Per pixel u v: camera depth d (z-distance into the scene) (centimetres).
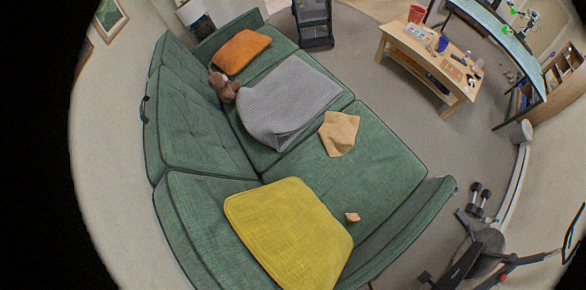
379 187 70.2
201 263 17.2
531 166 81.9
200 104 62.9
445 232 94.7
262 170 75.1
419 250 91.2
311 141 79.2
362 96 136.8
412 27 115.4
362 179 72.3
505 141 120.9
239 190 51.1
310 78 88.6
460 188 107.0
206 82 87.1
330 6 109.6
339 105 86.7
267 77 90.4
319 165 74.2
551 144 60.5
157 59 41.0
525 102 115.6
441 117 129.5
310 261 34.0
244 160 73.8
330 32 136.1
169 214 20.3
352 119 80.8
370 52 156.9
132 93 29.8
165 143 28.1
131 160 22.0
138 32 33.8
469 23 208.9
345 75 145.0
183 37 115.6
